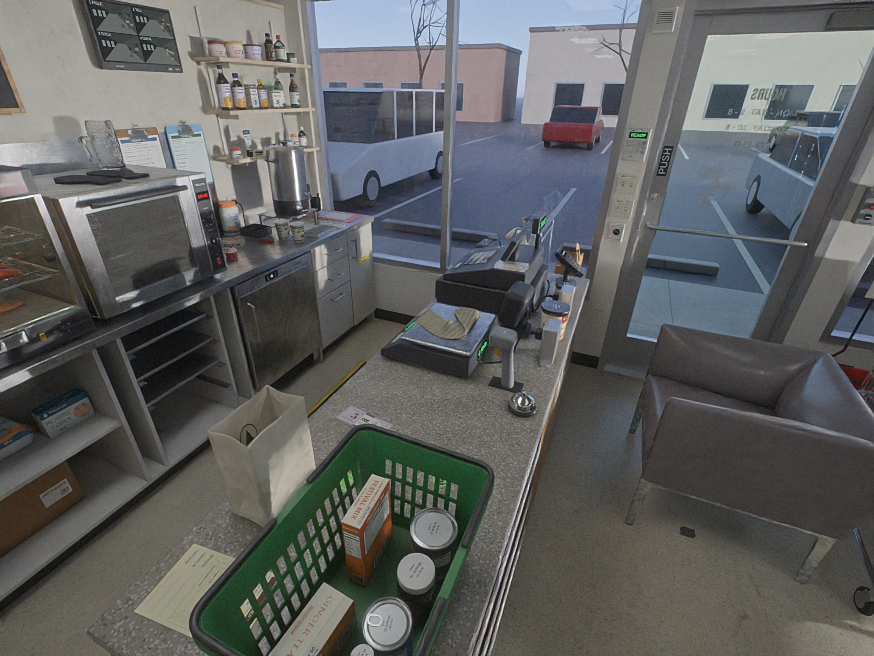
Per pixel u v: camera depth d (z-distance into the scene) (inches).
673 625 62.50
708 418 61.91
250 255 95.67
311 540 29.70
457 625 29.75
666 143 93.53
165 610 30.33
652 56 86.02
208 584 31.96
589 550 72.62
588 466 89.01
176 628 29.33
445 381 54.85
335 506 31.95
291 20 113.32
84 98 76.99
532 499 71.00
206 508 78.99
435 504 33.66
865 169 80.44
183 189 69.62
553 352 57.33
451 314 61.91
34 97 70.69
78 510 72.94
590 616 63.44
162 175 72.06
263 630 26.23
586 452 92.48
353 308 129.57
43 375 76.77
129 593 31.37
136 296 68.69
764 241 91.62
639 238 104.02
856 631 62.08
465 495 32.10
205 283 81.59
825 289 90.98
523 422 48.19
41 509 69.08
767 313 99.73
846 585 67.92
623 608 64.48
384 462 34.46
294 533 27.99
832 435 56.78
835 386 67.34
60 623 61.76
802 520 62.76
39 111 71.65
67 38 73.02
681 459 66.40
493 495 39.40
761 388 76.58
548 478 86.10
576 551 72.43
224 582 23.27
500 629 61.76
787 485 61.30
